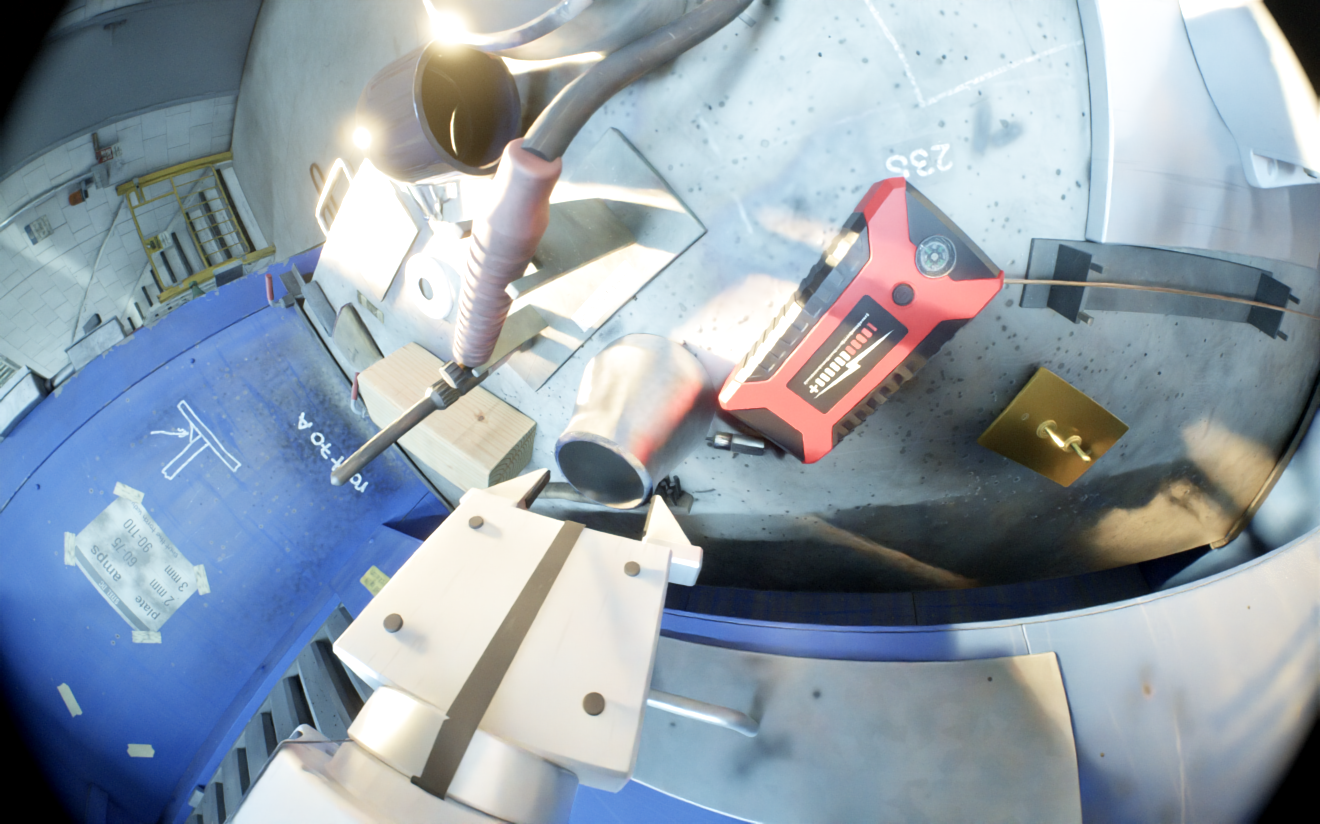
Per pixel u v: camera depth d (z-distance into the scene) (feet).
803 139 0.475
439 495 2.125
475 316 0.449
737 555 1.319
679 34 0.274
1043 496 0.677
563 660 0.252
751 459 0.973
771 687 0.483
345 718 0.674
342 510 1.581
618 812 0.372
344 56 2.657
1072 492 0.628
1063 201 0.340
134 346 0.605
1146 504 0.517
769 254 0.624
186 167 3.349
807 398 0.624
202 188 4.335
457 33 0.253
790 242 0.595
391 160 0.389
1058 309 0.410
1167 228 0.218
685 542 0.482
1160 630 0.187
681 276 0.714
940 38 0.287
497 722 0.191
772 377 0.628
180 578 0.700
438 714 0.165
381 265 0.970
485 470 0.990
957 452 0.719
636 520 1.396
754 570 1.355
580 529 0.401
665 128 0.534
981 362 0.577
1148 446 0.452
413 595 0.268
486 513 0.394
